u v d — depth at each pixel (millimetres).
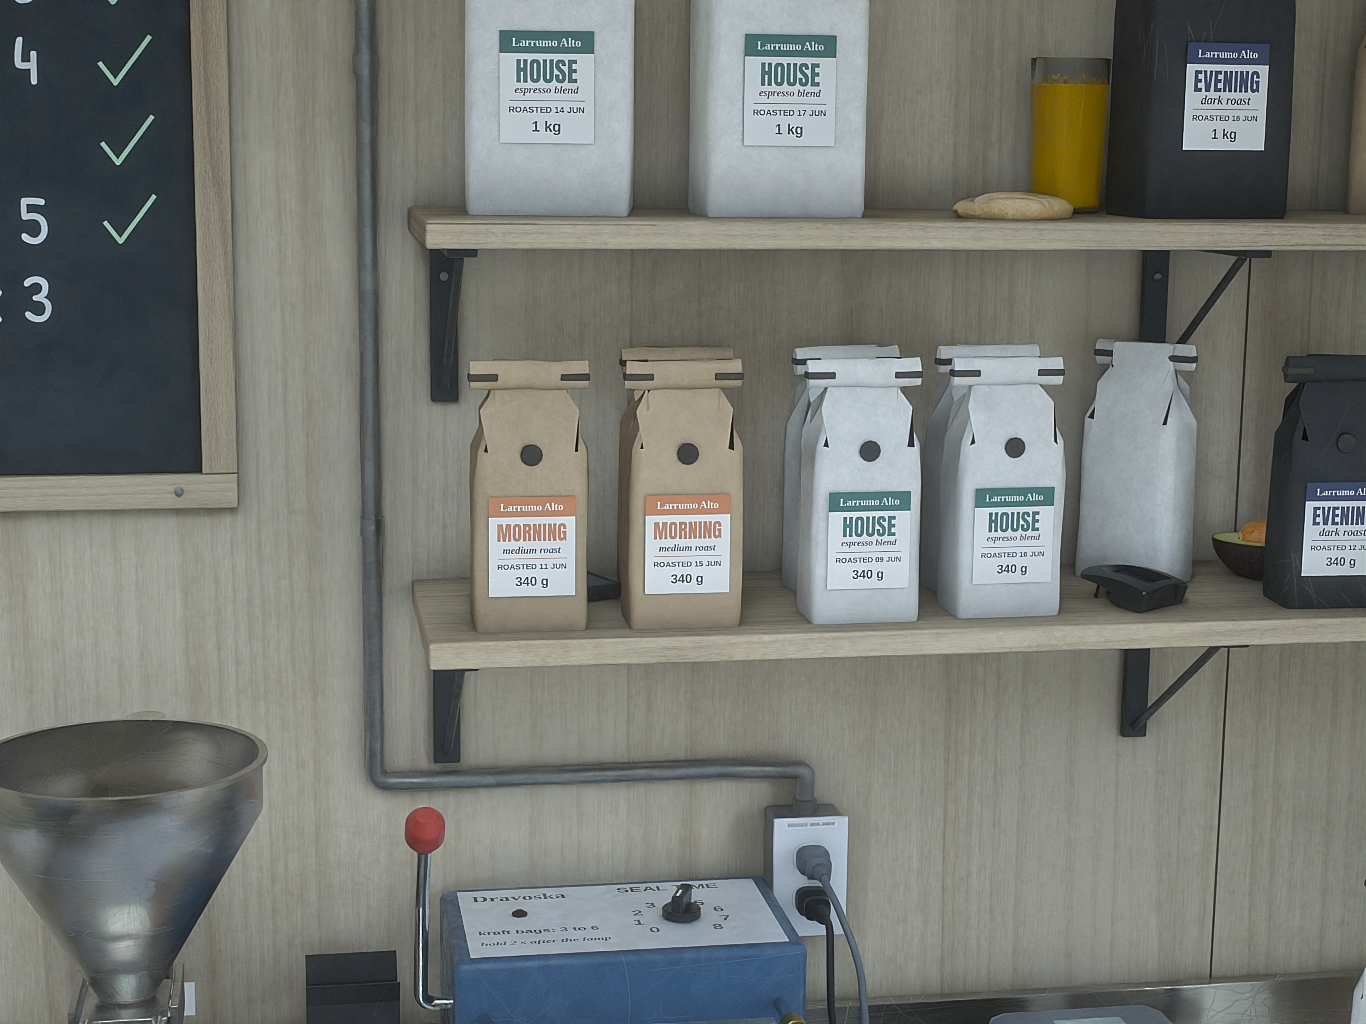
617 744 2060
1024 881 2155
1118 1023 1911
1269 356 2104
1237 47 1856
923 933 2146
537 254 1968
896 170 2011
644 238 1726
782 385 2027
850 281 2021
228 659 1984
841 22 1792
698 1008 1883
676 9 1952
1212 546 2128
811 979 2134
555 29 1765
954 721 2113
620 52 1768
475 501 1777
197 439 1936
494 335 1974
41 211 1881
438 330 1954
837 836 2058
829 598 1832
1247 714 2165
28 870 1552
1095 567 1945
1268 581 1950
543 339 1982
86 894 1553
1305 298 2100
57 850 1528
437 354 1958
